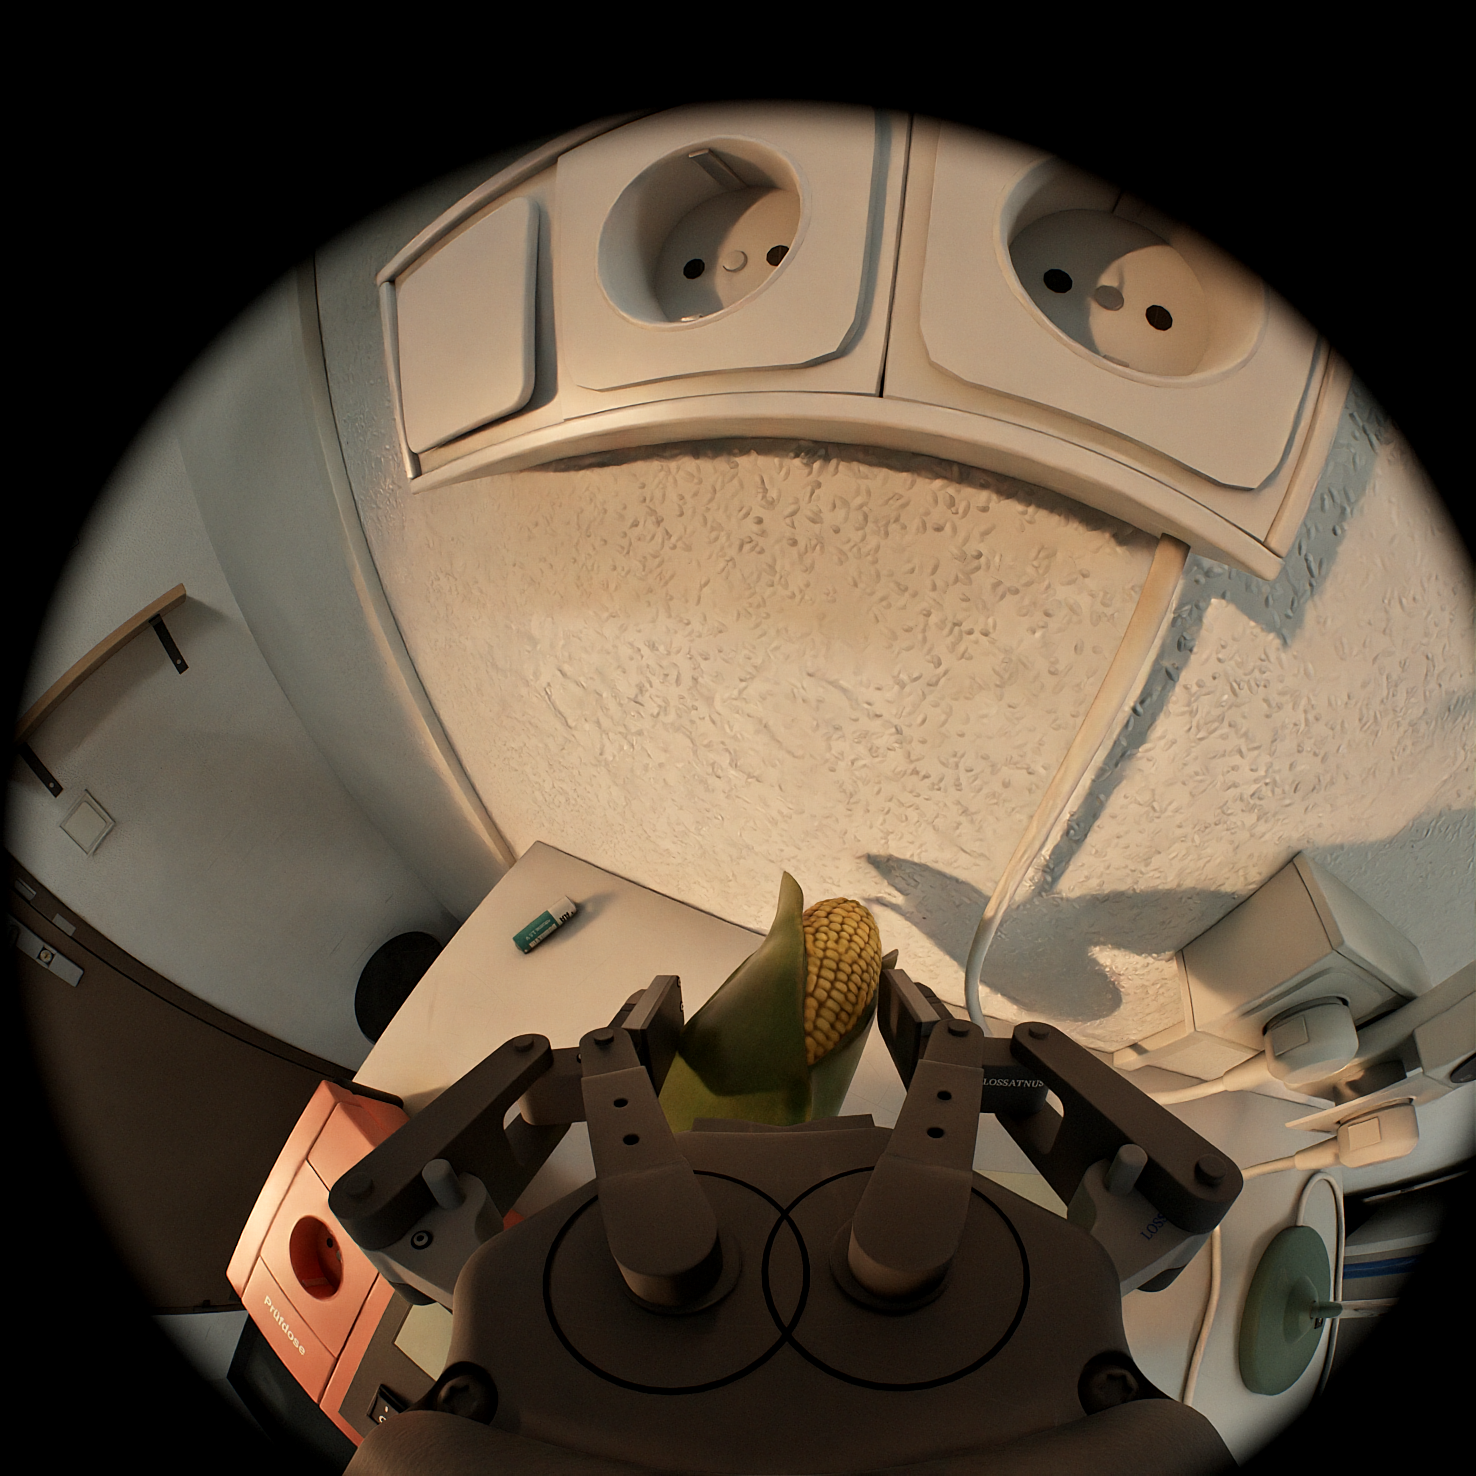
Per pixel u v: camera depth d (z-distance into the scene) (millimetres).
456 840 445
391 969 688
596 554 119
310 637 241
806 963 128
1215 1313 81
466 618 163
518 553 126
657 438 72
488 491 105
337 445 83
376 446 87
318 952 624
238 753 368
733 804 195
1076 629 84
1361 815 56
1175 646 72
